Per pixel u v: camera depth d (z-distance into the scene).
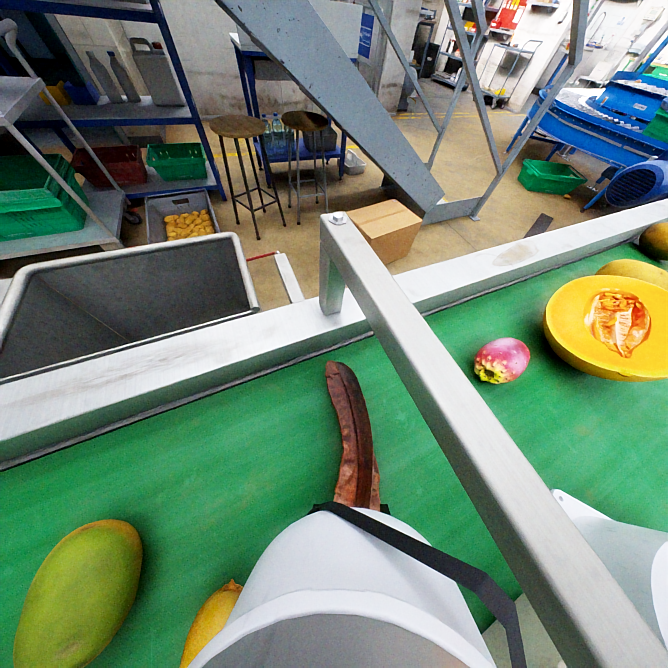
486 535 0.212
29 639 0.128
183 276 0.357
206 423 0.241
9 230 1.101
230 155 2.351
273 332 0.255
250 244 1.614
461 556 0.202
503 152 3.219
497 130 3.802
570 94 2.918
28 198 1.019
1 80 0.965
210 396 0.257
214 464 0.222
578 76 5.256
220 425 0.241
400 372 0.130
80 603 0.138
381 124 1.154
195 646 0.136
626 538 0.178
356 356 0.303
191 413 0.245
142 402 0.220
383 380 0.287
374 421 0.259
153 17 1.088
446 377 0.111
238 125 1.196
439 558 0.052
